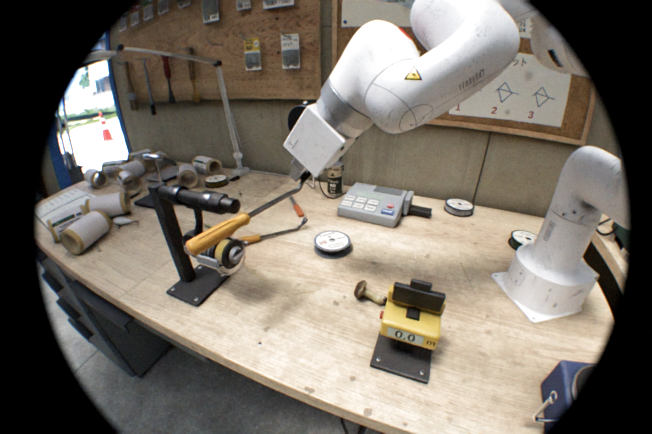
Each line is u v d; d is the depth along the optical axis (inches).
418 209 28.38
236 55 32.49
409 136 30.70
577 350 13.52
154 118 44.46
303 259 21.74
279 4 26.90
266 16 28.77
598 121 22.04
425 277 19.89
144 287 18.41
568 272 15.03
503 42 8.10
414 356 13.79
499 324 15.83
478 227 26.60
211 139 41.87
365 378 13.05
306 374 13.23
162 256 21.81
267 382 13.39
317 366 13.64
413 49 9.67
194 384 39.37
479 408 11.41
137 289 18.19
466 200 31.72
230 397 38.00
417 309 12.73
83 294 20.25
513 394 11.83
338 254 22.22
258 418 35.50
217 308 17.01
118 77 43.11
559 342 14.24
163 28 34.06
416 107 9.43
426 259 21.87
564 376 10.07
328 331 15.61
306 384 12.75
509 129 25.75
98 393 35.16
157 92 40.20
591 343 13.74
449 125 27.89
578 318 15.70
